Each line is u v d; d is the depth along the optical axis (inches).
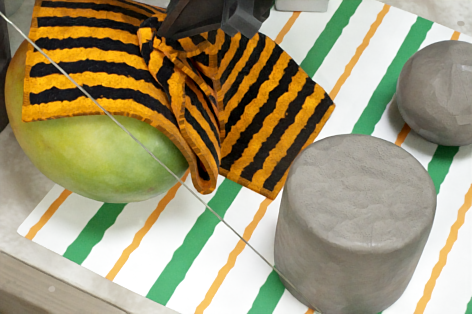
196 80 25.28
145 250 26.86
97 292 25.95
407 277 25.32
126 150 24.73
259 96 30.02
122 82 24.66
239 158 28.97
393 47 32.68
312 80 30.62
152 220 27.51
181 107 24.67
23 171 28.32
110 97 24.41
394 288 25.20
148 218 27.55
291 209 24.21
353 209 24.09
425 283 26.84
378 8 33.88
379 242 23.52
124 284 26.12
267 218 27.82
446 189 28.92
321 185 24.49
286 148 29.32
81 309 25.68
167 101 25.12
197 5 24.39
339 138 25.54
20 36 31.80
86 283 26.10
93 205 27.69
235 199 28.19
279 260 25.95
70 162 24.95
